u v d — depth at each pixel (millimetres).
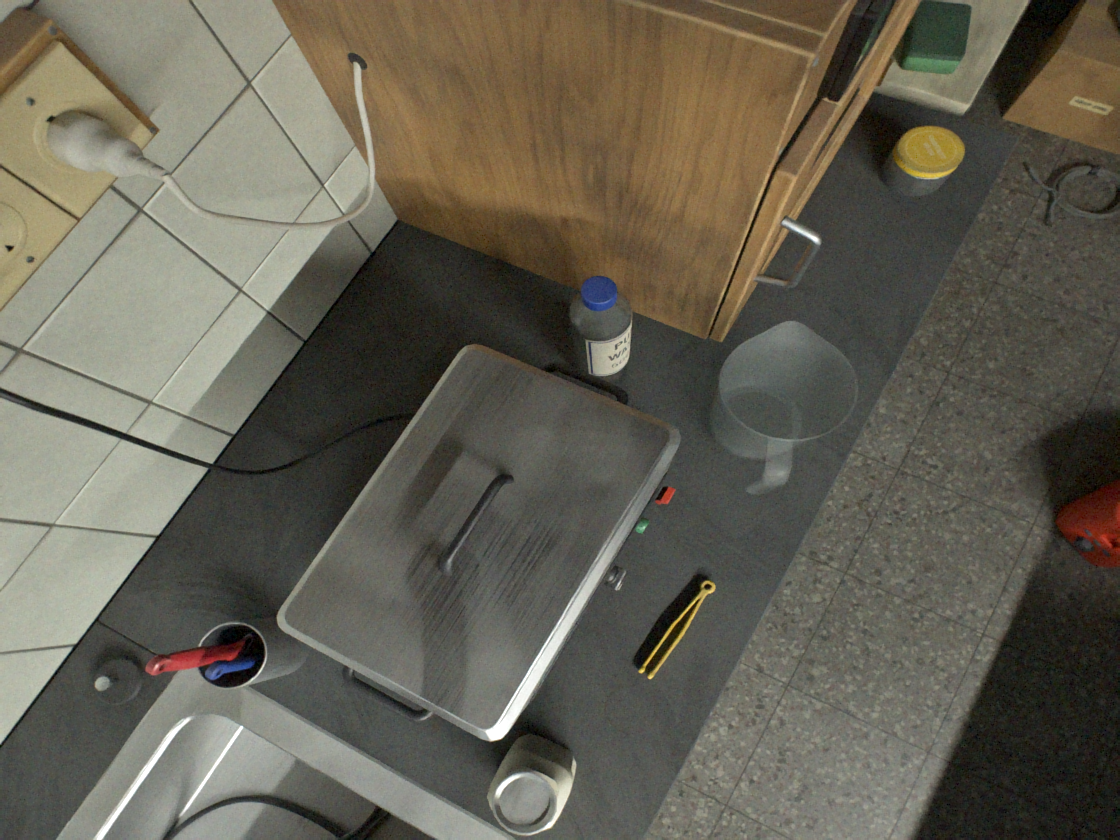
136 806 721
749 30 375
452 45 495
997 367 1623
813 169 772
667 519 736
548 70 474
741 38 378
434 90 559
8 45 389
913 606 1487
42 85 398
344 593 518
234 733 858
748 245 571
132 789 699
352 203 770
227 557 762
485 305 826
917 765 1399
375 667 500
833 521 1551
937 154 780
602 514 519
